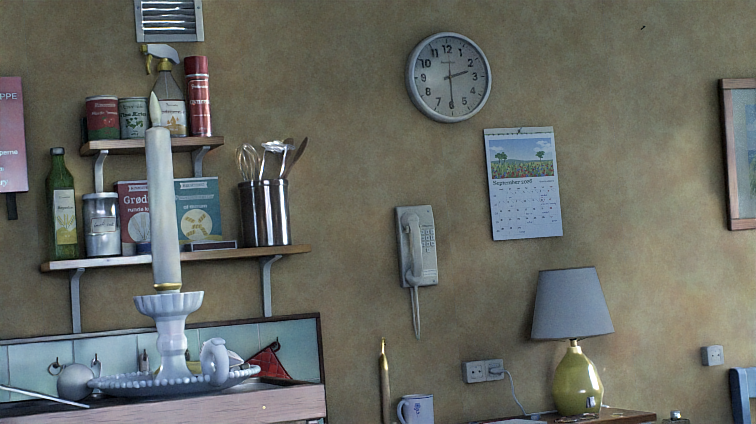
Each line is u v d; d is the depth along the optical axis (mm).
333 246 3399
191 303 1325
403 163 3486
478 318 3529
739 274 3839
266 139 3357
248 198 3202
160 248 1334
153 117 1349
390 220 3461
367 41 3476
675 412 3548
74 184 3175
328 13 3443
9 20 3149
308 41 3417
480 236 3550
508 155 3588
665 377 3723
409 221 3414
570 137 3672
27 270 3120
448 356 3490
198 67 3201
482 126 3577
